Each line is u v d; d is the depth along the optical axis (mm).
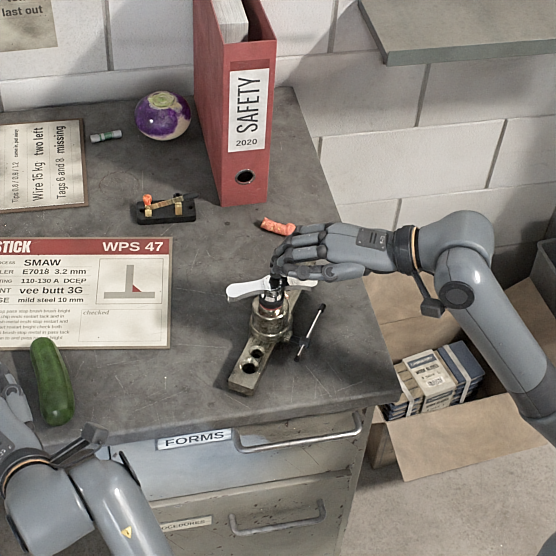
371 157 2007
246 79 1386
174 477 1434
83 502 962
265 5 1673
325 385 1347
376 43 1629
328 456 1485
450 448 1985
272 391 1335
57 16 1603
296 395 1333
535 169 2143
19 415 1064
